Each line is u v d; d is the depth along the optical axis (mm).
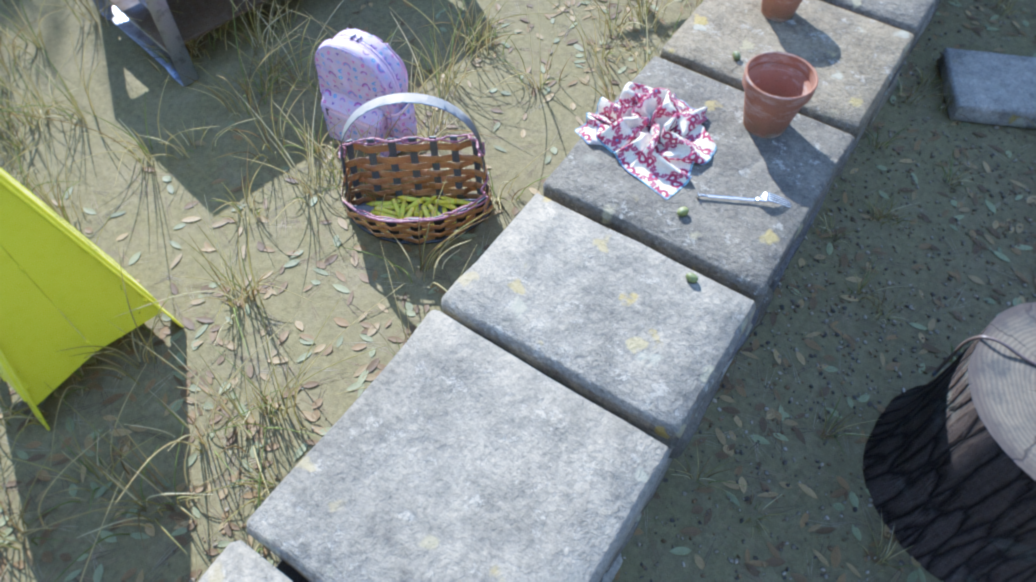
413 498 1087
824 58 1633
